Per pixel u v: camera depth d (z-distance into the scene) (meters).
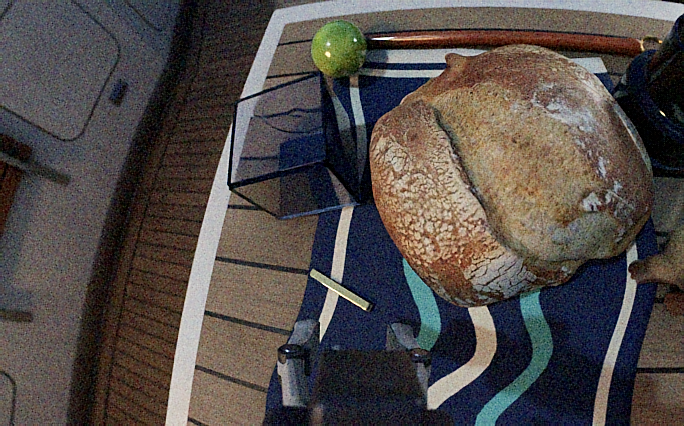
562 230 0.160
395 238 0.216
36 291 0.813
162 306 1.009
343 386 0.062
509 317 0.221
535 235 0.163
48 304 0.851
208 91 1.280
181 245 1.064
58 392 0.847
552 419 0.189
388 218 0.214
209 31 1.443
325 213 0.284
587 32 0.275
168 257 1.064
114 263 1.122
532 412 0.195
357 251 0.266
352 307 0.253
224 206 0.324
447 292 0.199
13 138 0.724
